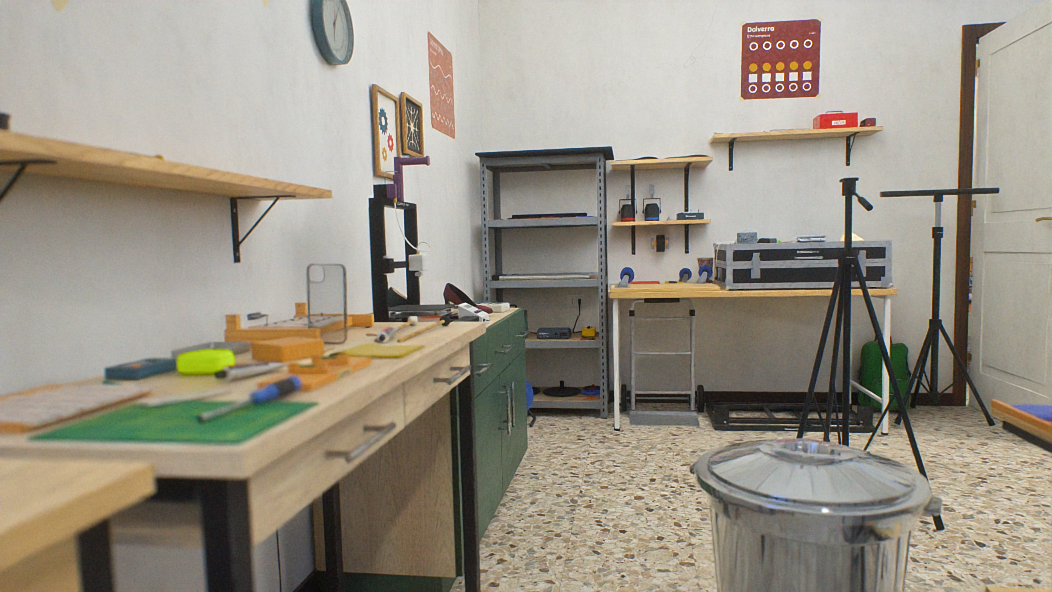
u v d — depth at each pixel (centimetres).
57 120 109.5
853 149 392.3
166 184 124.6
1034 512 240.8
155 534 73.7
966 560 206.5
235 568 68.8
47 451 68.4
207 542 68.9
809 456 144.2
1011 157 346.9
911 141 387.3
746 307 408.7
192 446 66.9
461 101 372.6
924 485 136.0
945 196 387.1
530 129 419.0
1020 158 338.9
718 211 406.4
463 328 159.9
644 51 405.0
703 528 234.2
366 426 102.0
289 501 79.9
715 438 341.2
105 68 119.6
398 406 117.4
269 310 172.8
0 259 99.3
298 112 189.1
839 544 126.1
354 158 227.1
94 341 116.5
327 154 206.9
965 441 326.0
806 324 404.4
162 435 70.4
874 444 324.8
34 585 53.3
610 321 421.6
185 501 68.9
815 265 335.6
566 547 222.1
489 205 426.8
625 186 399.2
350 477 189.3
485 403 218.8
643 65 405.7
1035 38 326.0
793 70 393.4
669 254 412.8
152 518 73.6
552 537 230.0
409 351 122.6
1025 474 279.2
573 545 223.5
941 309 392.5
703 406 387.4
